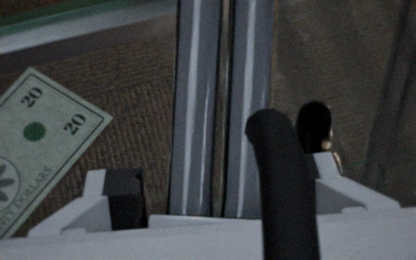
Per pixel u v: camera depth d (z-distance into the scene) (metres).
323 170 0.232
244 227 0.193
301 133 0.373
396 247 0.182
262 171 0.077
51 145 0.538
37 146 0.538
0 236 0.510
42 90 0.558
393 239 0.184
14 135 0.543
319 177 0.229
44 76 0.563
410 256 0.179
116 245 0.190
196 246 0.187
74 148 0.537
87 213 0.221
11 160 0.534
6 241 0.195
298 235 0.068
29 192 0.523
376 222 0.190
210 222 0.224
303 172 0.076
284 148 0.078
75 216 0.218
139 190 0.230
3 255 0.189
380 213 0.195
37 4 1.760
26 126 0.545
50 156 0.534
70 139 0.540
